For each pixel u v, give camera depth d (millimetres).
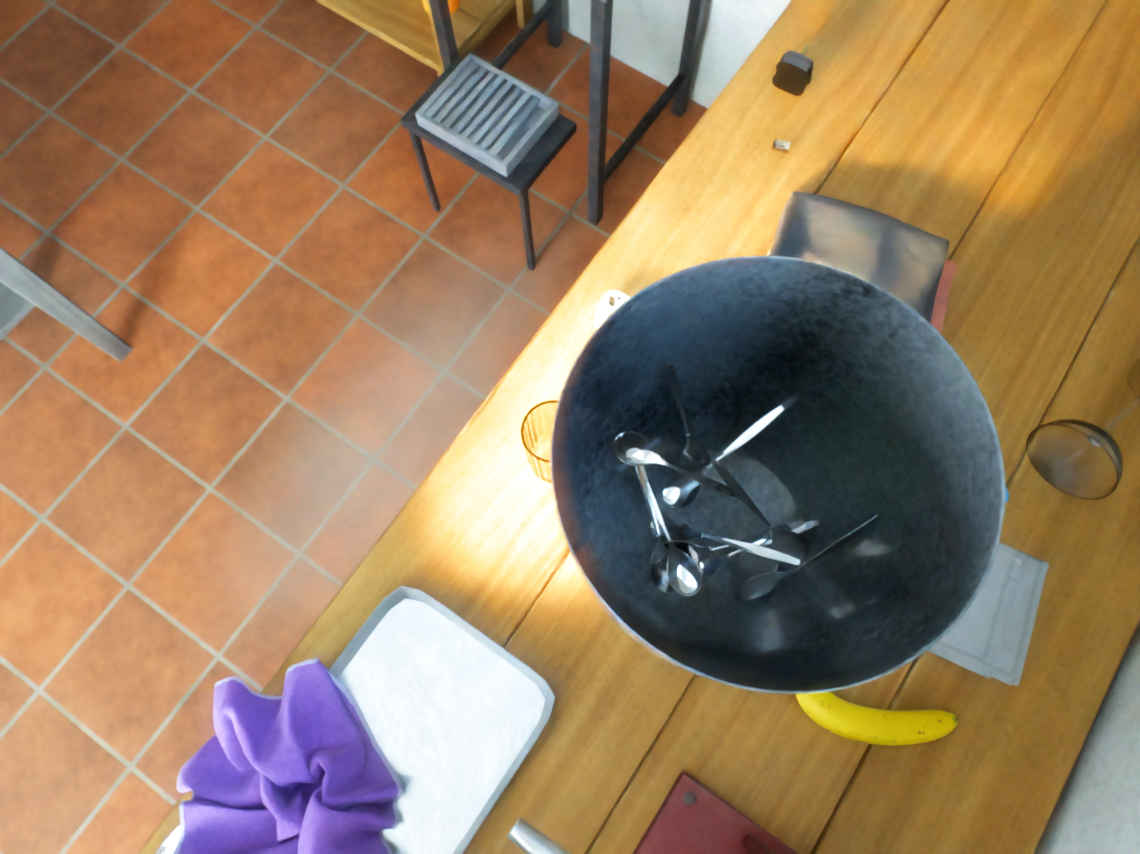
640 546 706
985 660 789
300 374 1723
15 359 1732
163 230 1831
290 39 2000
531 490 845
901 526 605
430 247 1820
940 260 893
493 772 756
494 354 1739
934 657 794
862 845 742
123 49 1989
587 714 776
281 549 1607
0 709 1512
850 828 746
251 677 1531
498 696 777
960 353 895
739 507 724
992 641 794
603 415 647
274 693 781
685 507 724
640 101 1946
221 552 1605
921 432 570
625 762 763
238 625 1561
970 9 1045
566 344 897
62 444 1673
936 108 997
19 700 1517
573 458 613
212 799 733
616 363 590
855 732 745
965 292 918
